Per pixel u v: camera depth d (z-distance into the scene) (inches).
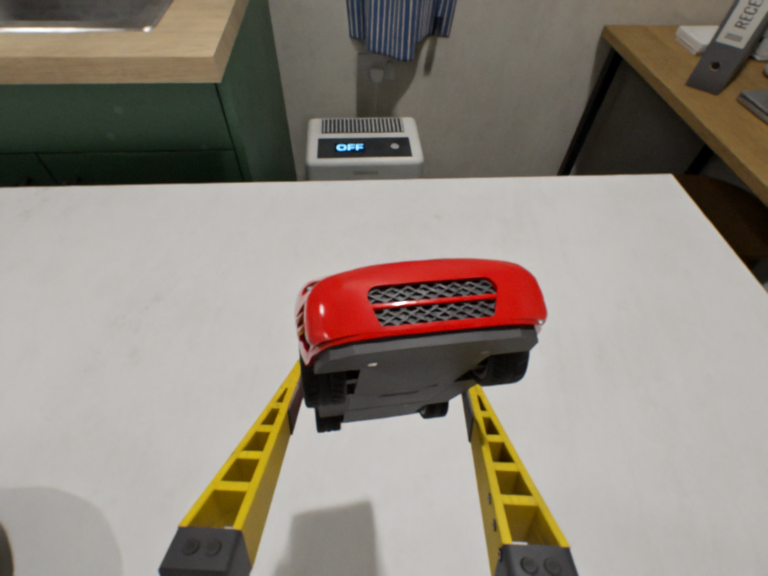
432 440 18.85
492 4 45.11
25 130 28.85
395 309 4.05
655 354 21.95
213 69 25.12
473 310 4.10
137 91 27.34
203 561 4.69
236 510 5.72
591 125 54.48
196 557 4.72
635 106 55.81
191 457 18.11
